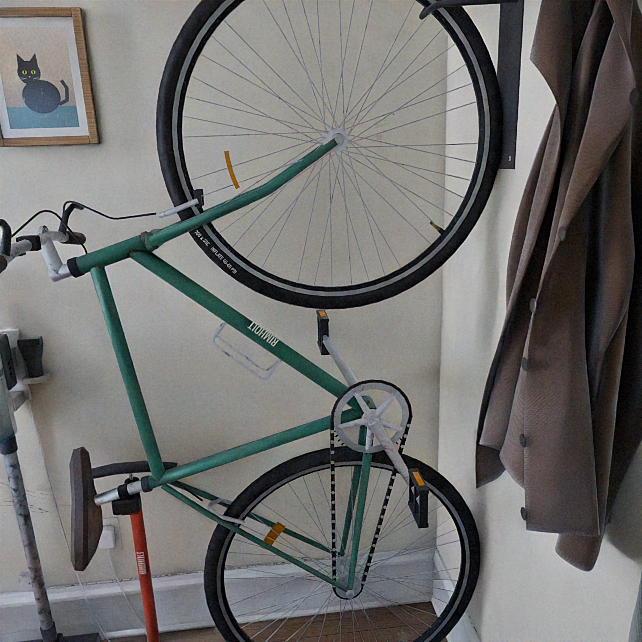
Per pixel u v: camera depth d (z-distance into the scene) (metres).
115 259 1.130
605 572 0.892
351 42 1.411
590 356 0.747
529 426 0.743
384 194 1.521
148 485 1.268
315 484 1.735
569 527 0.754
